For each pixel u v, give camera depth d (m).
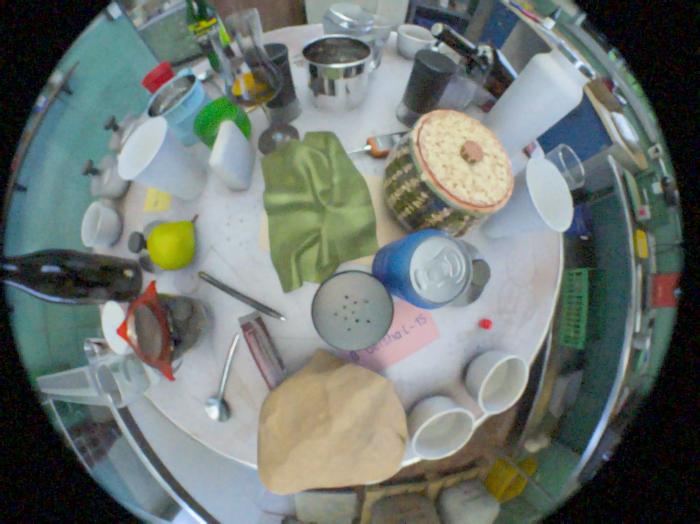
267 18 1.257
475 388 0.189
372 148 0.271
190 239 0.231
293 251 0.242
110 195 0.240
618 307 0.599
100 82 0.418
